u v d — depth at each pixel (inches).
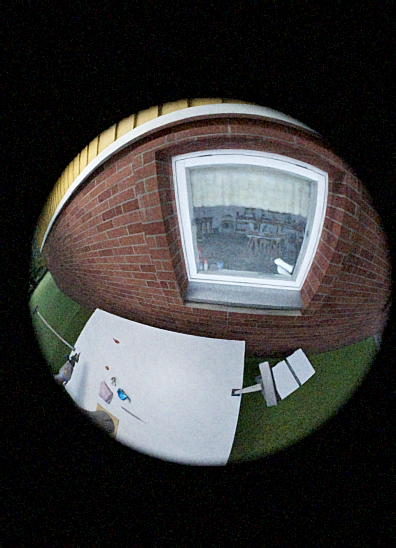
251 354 58.99
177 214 26.17
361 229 12.05
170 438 13.33
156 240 24.05
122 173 16.50
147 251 29.63
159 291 38.71
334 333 37.75
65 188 14.24
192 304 36.28
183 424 17.95
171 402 23.36
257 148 12.79
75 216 24.11
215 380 29.11
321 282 21.88
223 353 35.74
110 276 40.36
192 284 37.79
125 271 36.34
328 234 17.94
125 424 13.33
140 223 24.80
